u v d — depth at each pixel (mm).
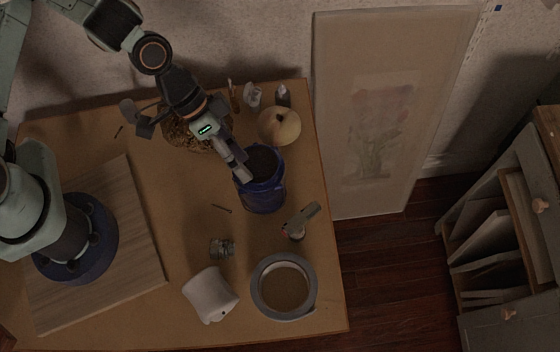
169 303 642
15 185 459
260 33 761
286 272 656
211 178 739
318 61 803
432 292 1315
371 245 1403
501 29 790
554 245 677
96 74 805
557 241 666
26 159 547
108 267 656
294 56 835
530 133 732
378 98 914
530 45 841
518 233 844
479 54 870
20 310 642
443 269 1346
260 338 611
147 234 679
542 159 700
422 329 1263
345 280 1355
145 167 757
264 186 596
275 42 790
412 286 1329
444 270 1345
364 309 1307
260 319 625
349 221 1447
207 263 669
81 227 607
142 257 662
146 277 646
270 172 601
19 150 555
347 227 1437
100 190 722
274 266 639
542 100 1133
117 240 670
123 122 807
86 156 776
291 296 638
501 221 947
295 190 719
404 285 1333
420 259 1369
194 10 687
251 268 662
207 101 482
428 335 1252
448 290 1313
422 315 1283
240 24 733
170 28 719
